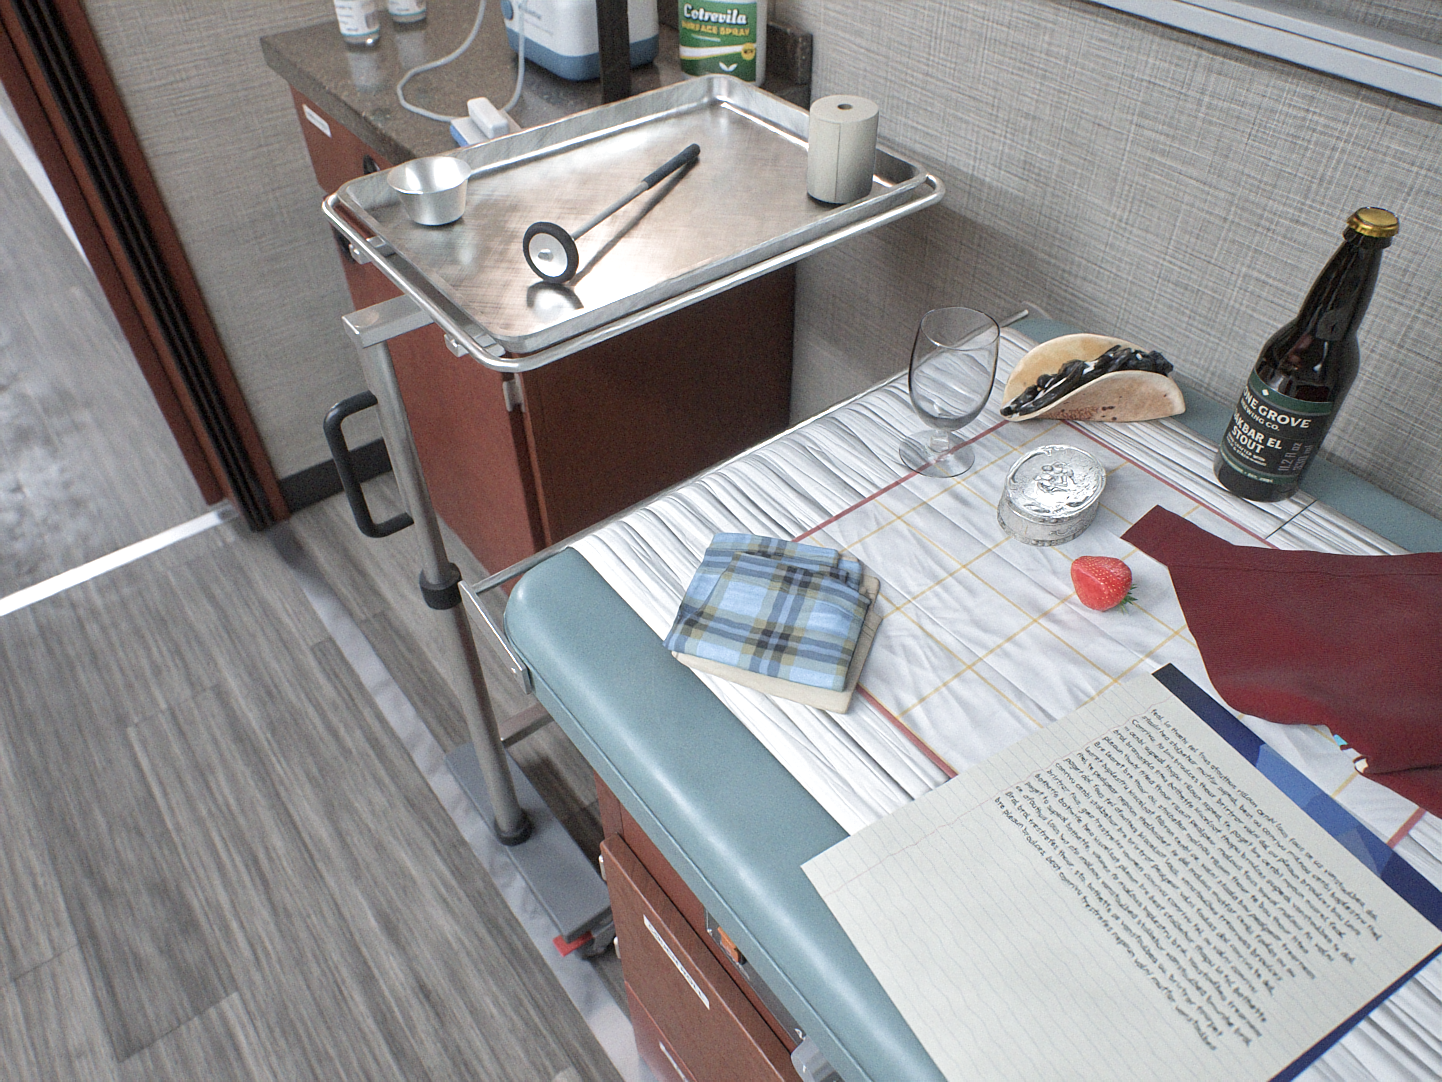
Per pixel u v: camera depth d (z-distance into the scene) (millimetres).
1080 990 545
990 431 886
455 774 1445
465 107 1216
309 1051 1297
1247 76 848
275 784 1577
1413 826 613
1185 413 908
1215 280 950
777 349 1519
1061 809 621
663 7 1398
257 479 1935
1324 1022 532
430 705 1681
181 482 2088
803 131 1025
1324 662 684
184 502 2044
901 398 921
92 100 1467
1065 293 1093
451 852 1492
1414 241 802
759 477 846
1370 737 616
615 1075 1272
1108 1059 520
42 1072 1282
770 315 1468
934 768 646
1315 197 847
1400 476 892
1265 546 782
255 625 1809
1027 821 615
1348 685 660
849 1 1156
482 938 1399
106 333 2488
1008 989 546
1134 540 785
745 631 696
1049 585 755
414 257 820
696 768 652
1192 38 870
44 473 2113
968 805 624
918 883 589
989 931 569
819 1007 566
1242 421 791
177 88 1495
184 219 1599
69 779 1587
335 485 2042
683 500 827
